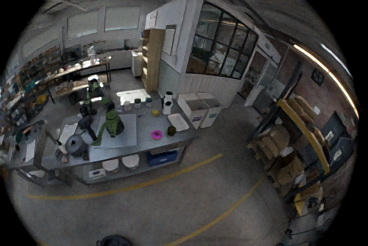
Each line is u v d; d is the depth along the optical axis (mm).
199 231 1066
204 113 2007
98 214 946
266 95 3262
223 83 2432
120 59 3788
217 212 1288
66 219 636
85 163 692
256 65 3649
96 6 1631
